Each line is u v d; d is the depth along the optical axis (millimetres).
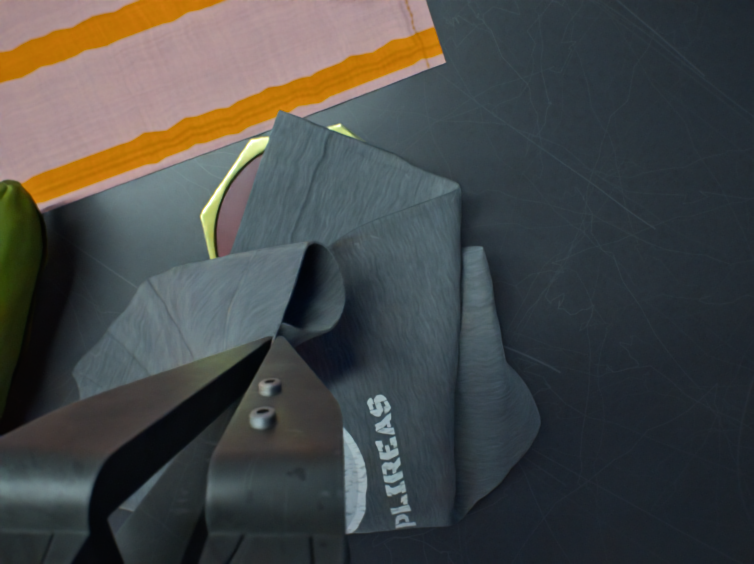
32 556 65
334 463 69
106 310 226
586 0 217
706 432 248
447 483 219
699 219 232
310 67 215
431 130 222
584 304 236
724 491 252
